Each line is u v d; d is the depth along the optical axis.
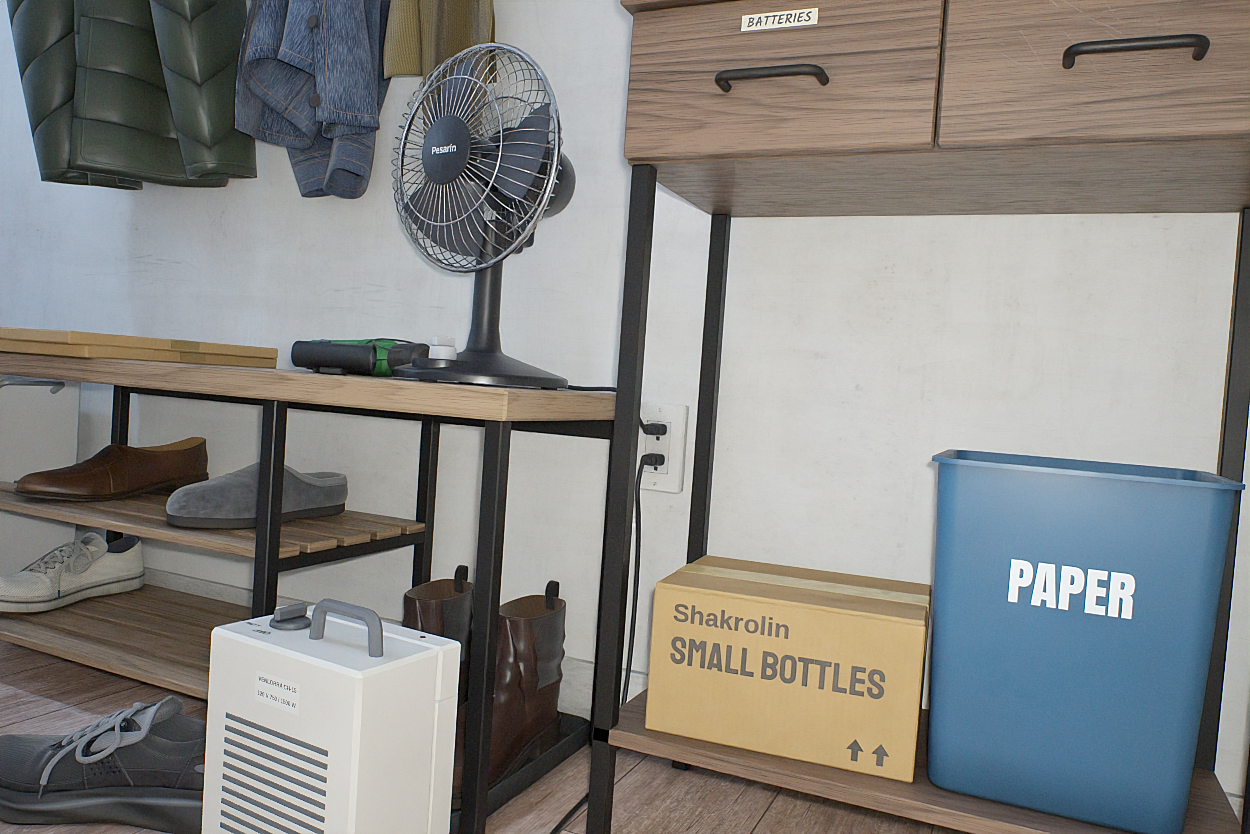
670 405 1.167
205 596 1.516
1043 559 0.770
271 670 0.767
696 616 0.895
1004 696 0.788
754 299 1.141
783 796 1.083
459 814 0.924
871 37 0.783
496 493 0.905
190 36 1.296
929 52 0.763
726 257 1.123
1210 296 0.939
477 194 1.081
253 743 0.779
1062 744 0.770
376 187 1.385
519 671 1.097
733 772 0.856
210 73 1.323
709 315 1.121
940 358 1.050
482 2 1.217
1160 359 0.958
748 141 0.829
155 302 1.585
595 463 1.232
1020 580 0.777
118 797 0.907
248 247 1.494
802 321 1.116
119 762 0.913
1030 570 0.774
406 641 0.810
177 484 1.411
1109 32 0.708
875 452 1.080
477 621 0.914
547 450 1.263
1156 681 0.739
